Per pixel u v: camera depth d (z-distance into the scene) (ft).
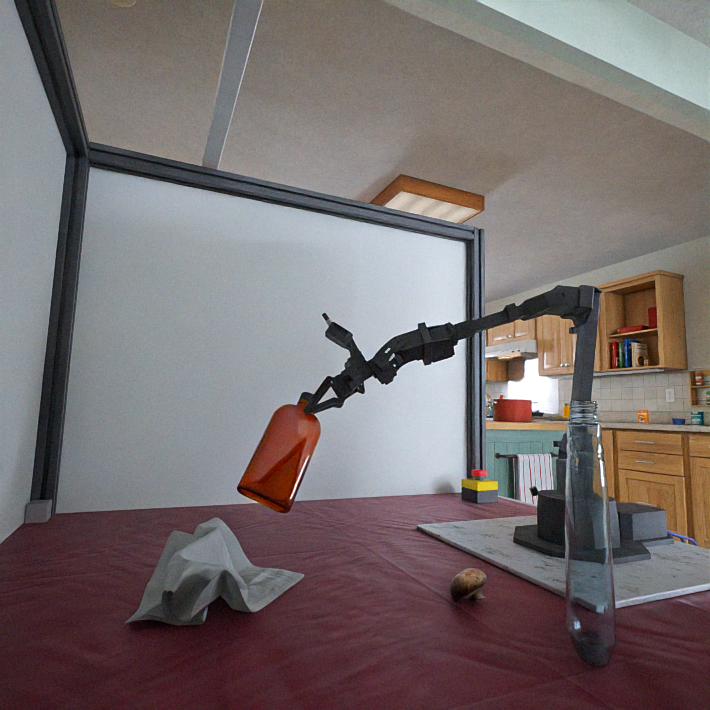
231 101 2.838
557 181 9.592
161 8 5.684
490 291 18.243
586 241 12.808
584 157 8.682
